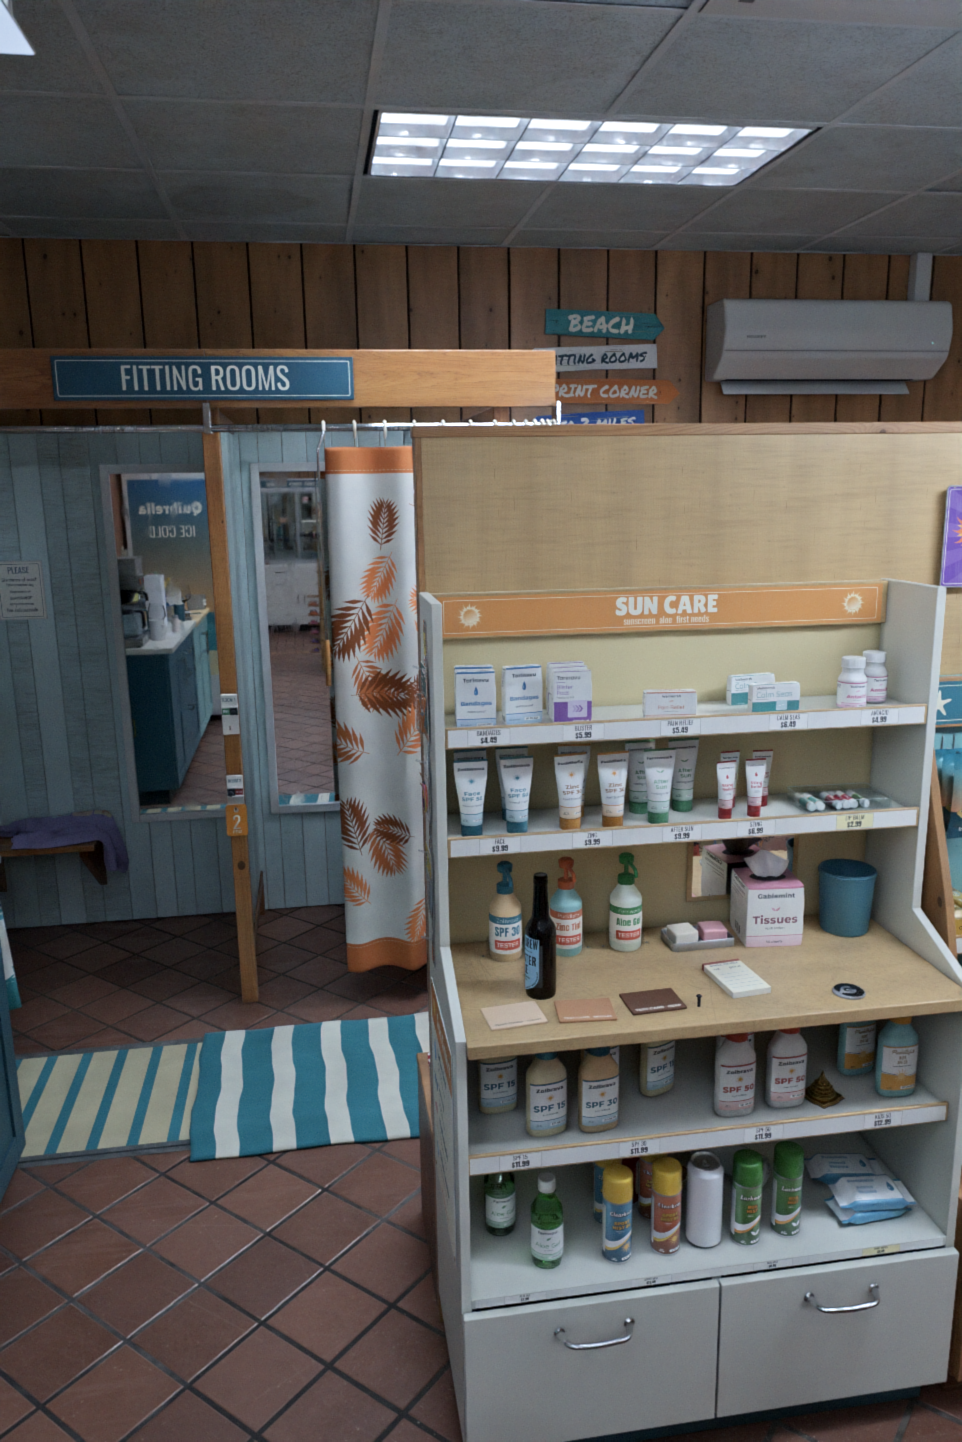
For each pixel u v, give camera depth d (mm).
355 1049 3419
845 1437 2021
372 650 3494
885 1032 1977
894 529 2082
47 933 4381
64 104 2570
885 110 2699
